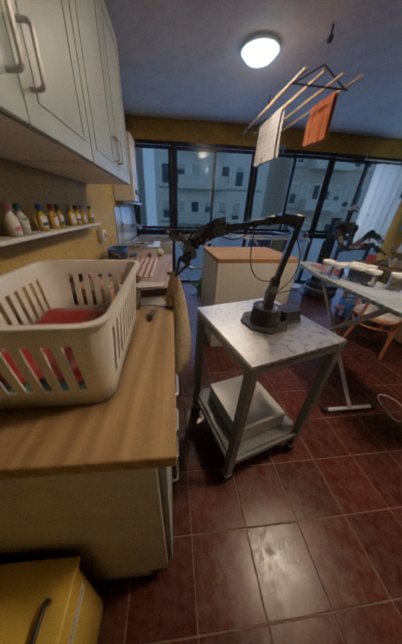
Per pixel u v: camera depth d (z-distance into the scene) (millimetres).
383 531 910
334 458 1189
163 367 554
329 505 993
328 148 3142
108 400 454
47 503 408
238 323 905
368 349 2178
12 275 552
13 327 308
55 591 470
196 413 1428
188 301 3178
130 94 2233
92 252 1539
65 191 1151
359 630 681
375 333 2482
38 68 397
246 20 1300
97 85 807
